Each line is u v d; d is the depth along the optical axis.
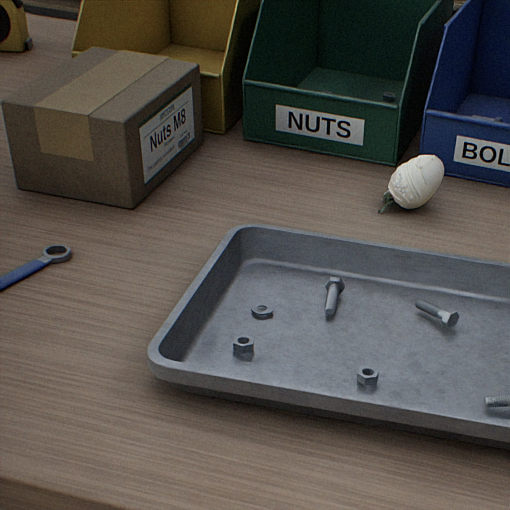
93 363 0.585
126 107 0.728
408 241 0.752
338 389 0.583
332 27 1.036
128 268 0.682
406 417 0.531
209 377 0.540
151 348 0.554
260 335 0.624
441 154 0.851
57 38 1.089
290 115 0.862
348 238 0.686
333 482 0.515
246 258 0.697
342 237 0.687
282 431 0.547
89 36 0.901
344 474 0.521
